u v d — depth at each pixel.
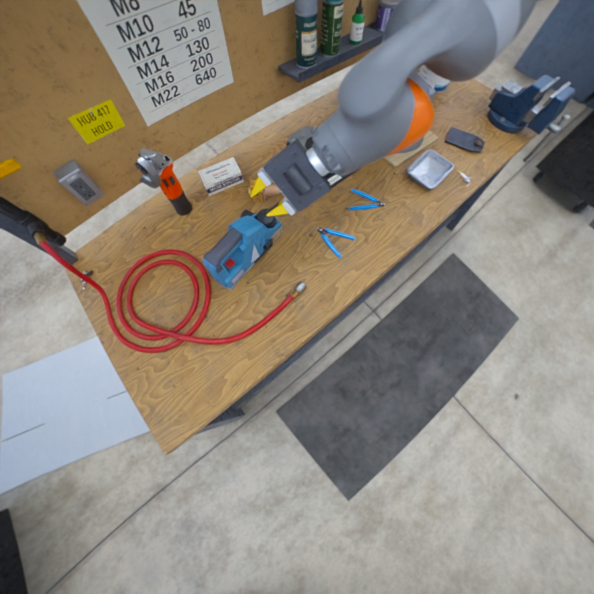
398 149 0.463
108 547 1.272
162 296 0.836
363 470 1.392
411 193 0.960
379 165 1.006
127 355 0.773
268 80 0.897
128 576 1.233
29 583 1.239
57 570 1.249
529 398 1.499
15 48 0.489
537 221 1.933
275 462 1.419
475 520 1.294
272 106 2.379
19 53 0.495
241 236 0.734
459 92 1.174
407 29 0.364
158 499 1.347
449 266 1.800
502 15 0.350
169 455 1.427
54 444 1.434
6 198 0.631
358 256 0.875
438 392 1.526
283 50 0.843
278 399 1.536
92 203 0.797
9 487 1.364
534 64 2.479
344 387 1.549
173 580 1.225
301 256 0.877
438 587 1.204
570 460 1.380
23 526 1.311
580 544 1.260
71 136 0.633
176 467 1.406
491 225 1.919
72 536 1.291
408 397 1.522
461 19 0.350
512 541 1.261
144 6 0.553
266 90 0.924
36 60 0.511
